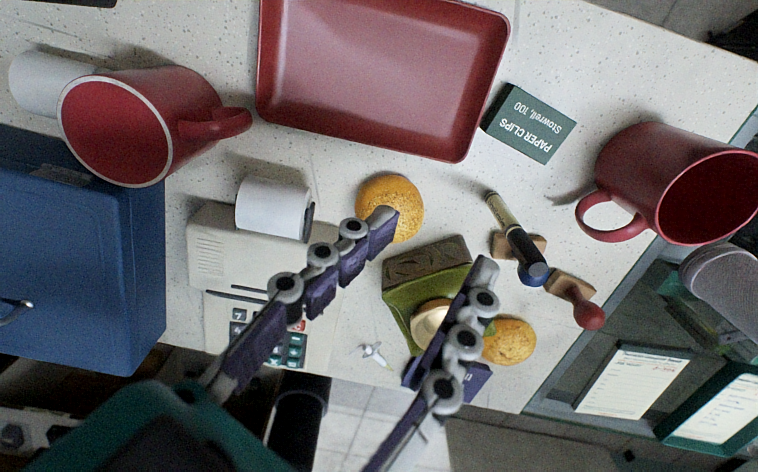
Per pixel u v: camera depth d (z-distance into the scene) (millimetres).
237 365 122
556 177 366
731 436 574
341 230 175
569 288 412
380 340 486
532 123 318
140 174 271
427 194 378
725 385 488
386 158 359
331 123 333
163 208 383
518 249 274
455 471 1772
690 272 400
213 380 122
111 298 352
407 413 118
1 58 320
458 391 125
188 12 299
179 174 372
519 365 506
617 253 410
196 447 73
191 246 350
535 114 314
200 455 71
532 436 2072
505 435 2028
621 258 413
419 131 341
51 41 312
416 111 332
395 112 333
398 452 110
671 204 339
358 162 362
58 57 294
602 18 296
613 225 392
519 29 301
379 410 2034
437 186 373
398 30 300
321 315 431
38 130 351
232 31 306
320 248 163
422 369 133
